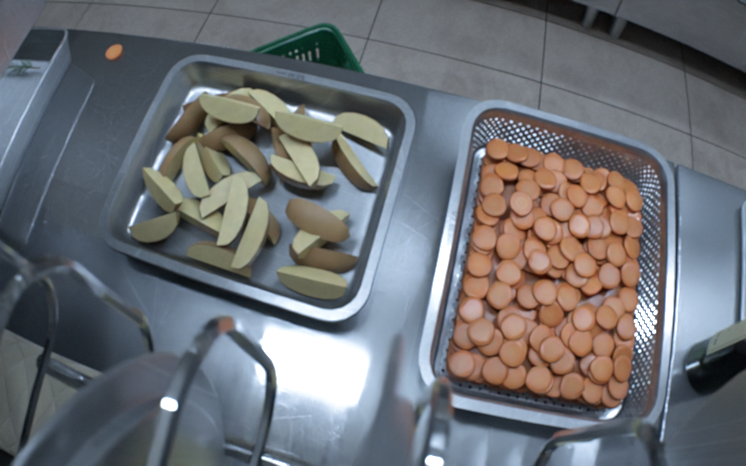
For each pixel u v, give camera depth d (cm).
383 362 55.3
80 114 66.6
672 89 180.6
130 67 69.4
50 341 24.8
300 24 187.0
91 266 58.6
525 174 59.1
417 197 62.1
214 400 20.8
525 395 53.8
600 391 50.5
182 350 55.3
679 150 170.4
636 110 176.0
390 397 8.0
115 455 11.7
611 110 175.5
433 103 66.9
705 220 61.5
